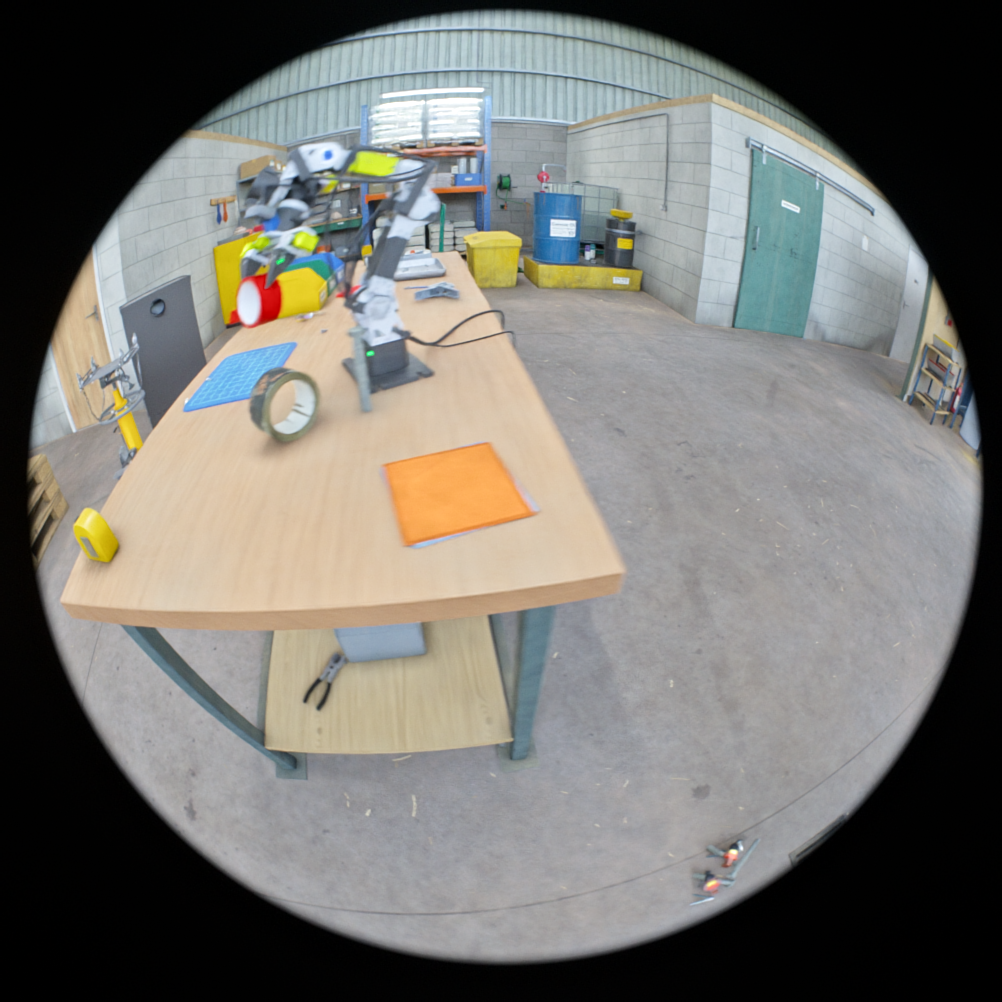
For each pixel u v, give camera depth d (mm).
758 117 2364
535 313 3801
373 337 719
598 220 4905
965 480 2024
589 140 5069
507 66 4869
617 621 1358
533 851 782
